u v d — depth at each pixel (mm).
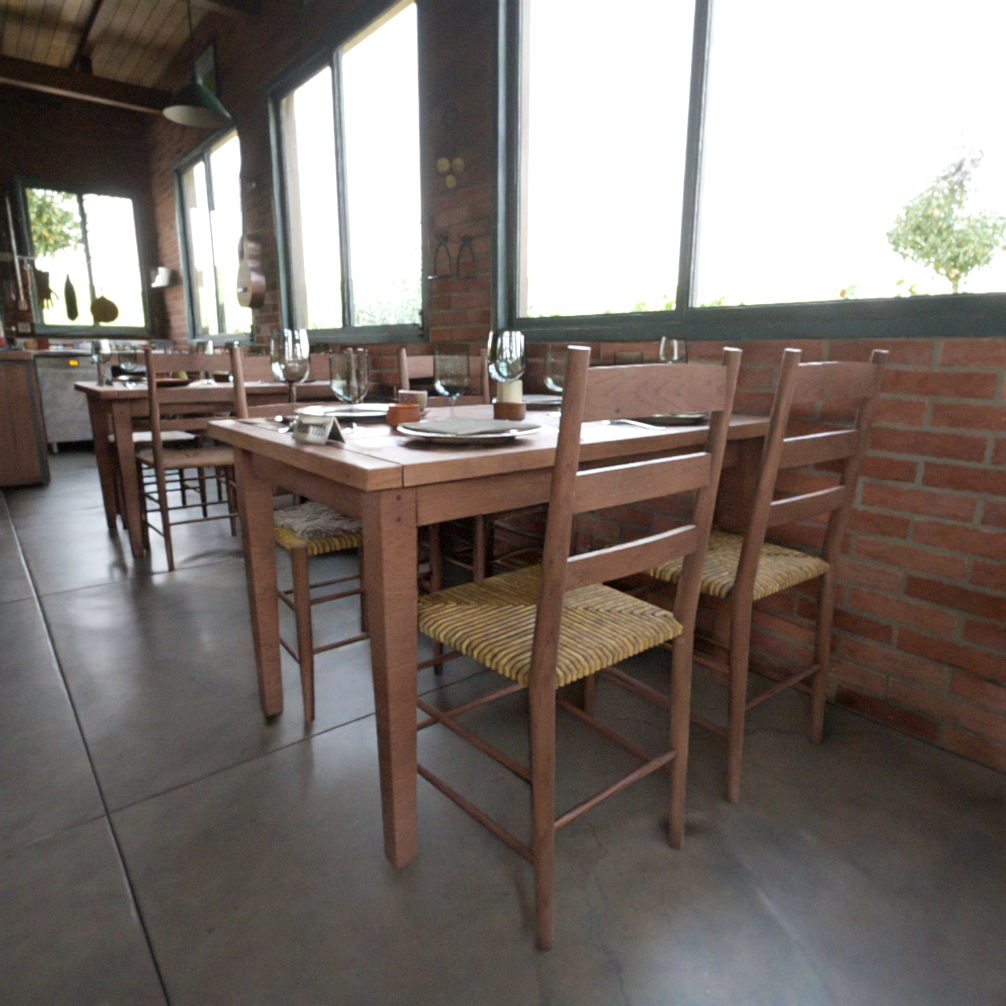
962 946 1033
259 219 4355
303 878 1159
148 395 2574
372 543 1047
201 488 3562
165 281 6081
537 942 1025
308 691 1624
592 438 1274
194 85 2992
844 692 1714
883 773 1458
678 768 1195
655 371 878
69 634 2142
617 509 2241
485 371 2334
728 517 1732
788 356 1134
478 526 1873
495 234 2533
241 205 4239
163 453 2960
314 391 2979
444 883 1150
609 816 1318
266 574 1591
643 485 929
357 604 2409
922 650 1553
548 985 965
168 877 1159
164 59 5270
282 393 3211
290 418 1495
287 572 2752
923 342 1466
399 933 1050
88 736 1580
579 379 800
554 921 1074
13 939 1036
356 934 1048
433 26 2656
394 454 1064
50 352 5624
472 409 1892
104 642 2087
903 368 1505
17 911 1088
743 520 1713
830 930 1060
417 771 1230
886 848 1237
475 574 1912
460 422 1255
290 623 2239
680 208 1903
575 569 908
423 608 1186
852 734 1606
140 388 2813
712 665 1353
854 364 1249
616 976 980
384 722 1117
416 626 1098
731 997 949
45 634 2142
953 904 1112
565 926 1065
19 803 1345
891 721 1632
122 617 2281
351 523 1703
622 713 1693
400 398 1773
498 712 1695
